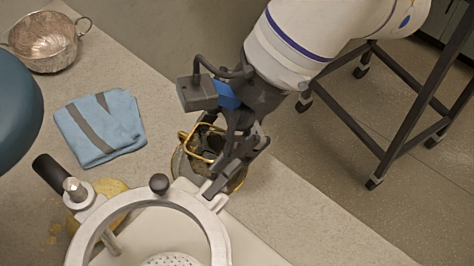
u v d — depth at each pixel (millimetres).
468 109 1849
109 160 742
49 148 751
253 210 702
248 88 577
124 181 723
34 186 717
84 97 785
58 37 862
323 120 1813
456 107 1532
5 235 676
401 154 1509
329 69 1685
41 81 821
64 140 760
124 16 1117
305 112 1831
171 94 810
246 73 555
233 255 560
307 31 508
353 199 1643
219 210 424
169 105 798
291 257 665
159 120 782
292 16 509
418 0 607
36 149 750
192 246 565
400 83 1912
